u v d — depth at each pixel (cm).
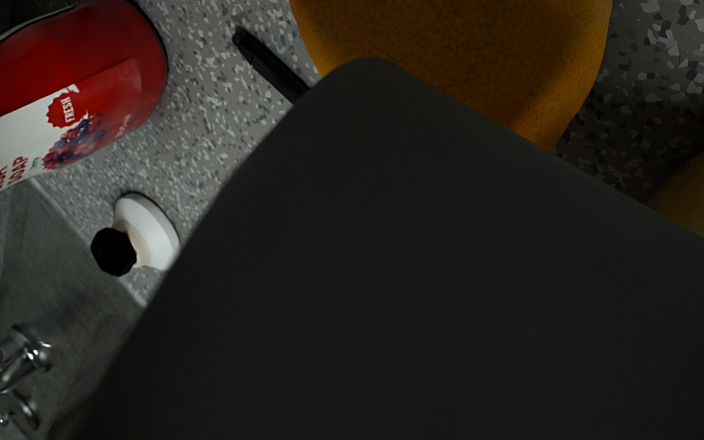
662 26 19.2
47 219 51.3
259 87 30.3
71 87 29.6
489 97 16.0
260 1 27.7
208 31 30.4
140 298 48.9
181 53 32.4
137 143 38.8
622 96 20.8
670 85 19.8
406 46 15.5
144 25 31.9
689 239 6.6
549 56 15.8
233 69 30.7
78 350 62.2
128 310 50.9
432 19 15.0
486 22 15.0
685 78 19.5
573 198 5.4
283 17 27.3
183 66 32.8
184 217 39.8
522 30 15.2
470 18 15.0
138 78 31.9
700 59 19.0
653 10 19.1
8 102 28.4
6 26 40.1
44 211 50.8
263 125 31.4
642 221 6.1
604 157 22.1
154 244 40.8
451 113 5.6
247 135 32.5
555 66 16.0
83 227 48.8
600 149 22.0
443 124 5.1
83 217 48.0
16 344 68.2
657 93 20.1
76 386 73.1
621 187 22.3
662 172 21.2
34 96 29.0
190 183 37.6
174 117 35.3
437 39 15.2
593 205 5.5
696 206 16.2
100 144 34.1
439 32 15.1
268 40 28.5
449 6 14.9
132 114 33.5
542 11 15.2
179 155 36.9
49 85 29.2
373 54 16.0
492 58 15.4
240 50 28.7
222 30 29.9
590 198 5.7
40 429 85.2
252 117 31.6
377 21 15.5
